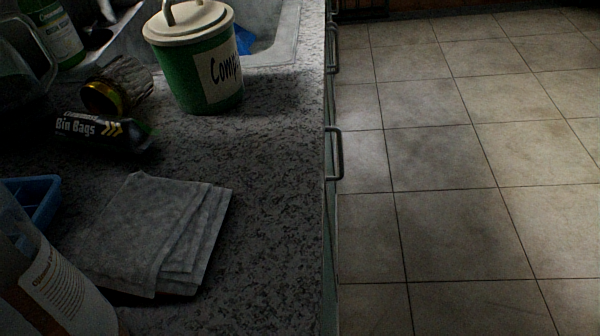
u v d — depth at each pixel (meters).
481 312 1.233
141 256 0.425
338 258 1.432
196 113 0.654
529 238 1.401
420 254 1.405
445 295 1.286
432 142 1.813
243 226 0.481
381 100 2.086
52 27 0.774
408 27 2.642
